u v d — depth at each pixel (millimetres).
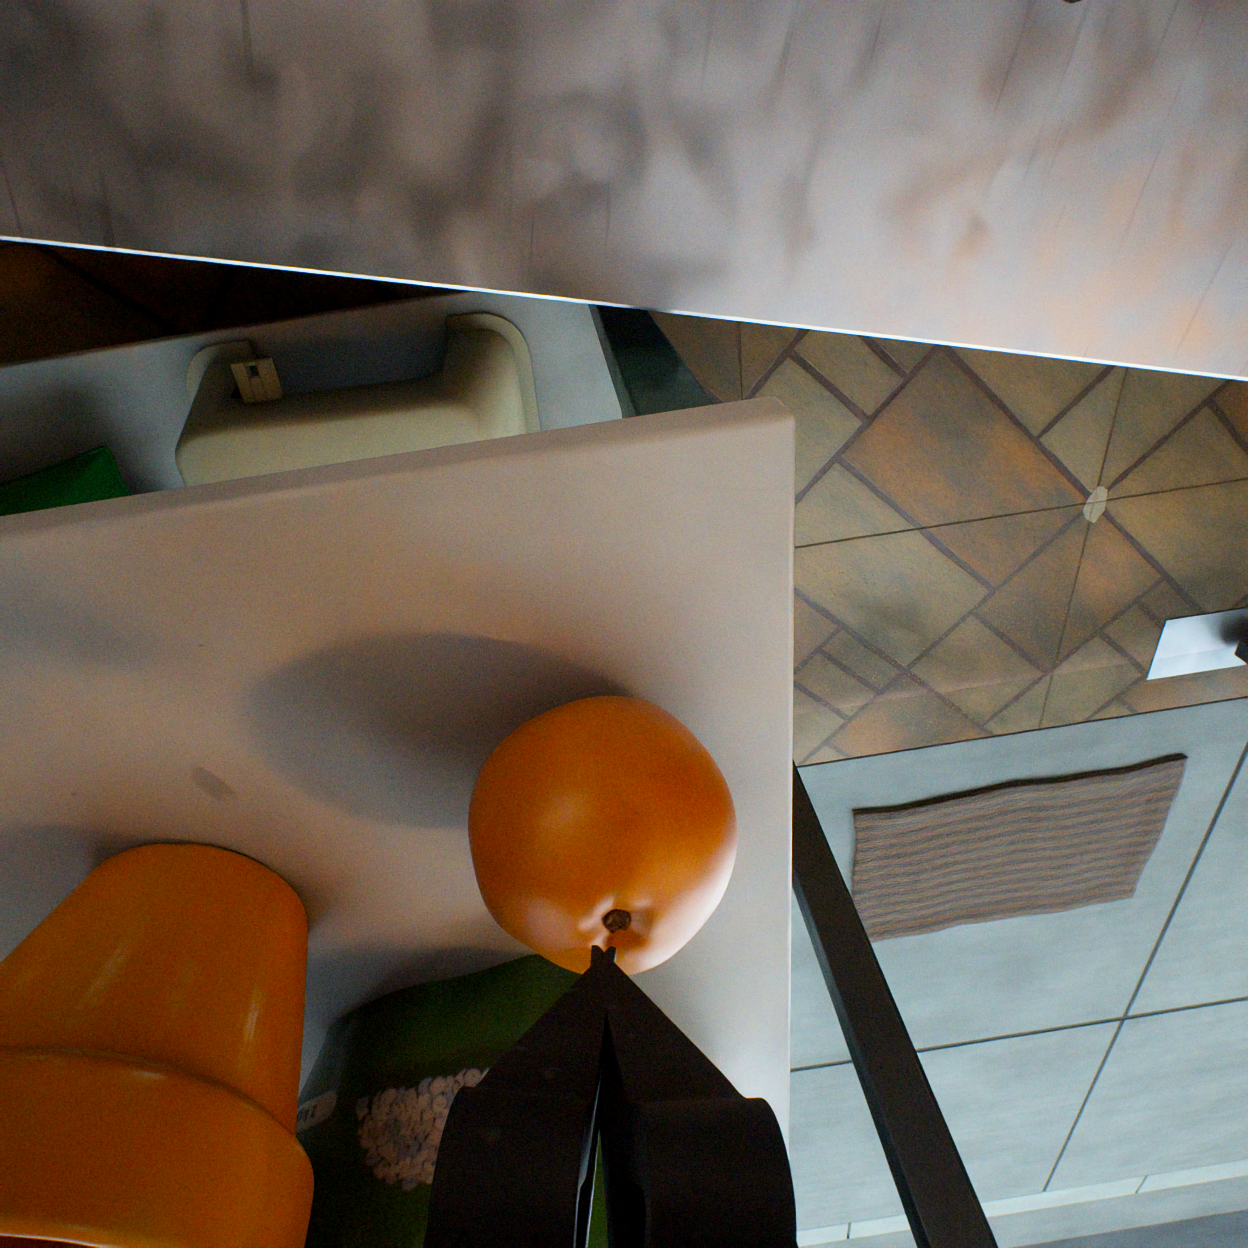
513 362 700
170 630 228
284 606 227
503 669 246
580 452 209
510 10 271
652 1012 140
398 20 270
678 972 347
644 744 209
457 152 293
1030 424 964
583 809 197
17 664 230
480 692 251
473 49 276
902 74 292
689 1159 96
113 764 254
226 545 215
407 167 294
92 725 245
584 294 325
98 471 686
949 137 305
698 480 217
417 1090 287
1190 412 974
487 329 692
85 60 268
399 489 210
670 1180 95
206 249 303
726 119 295
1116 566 1094
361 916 307
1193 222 330
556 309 692
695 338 871
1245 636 1185
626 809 197
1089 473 1009
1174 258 338
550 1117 100
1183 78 300
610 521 221
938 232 324
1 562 212
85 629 225
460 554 223
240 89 276
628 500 218
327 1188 267
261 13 265
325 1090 303
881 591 1083
